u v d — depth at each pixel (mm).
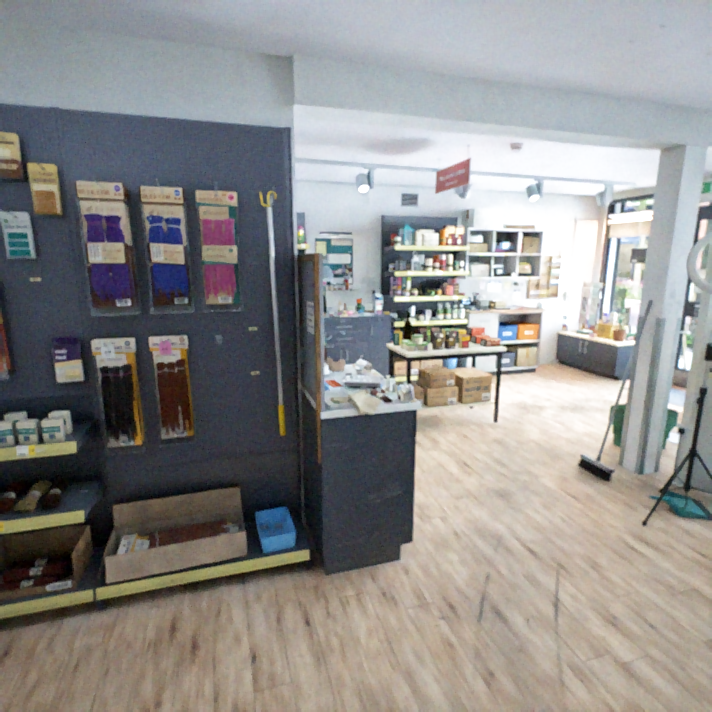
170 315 2088
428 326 5853
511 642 1830
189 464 2254
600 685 1644
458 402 4294
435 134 3335
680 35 1872
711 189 4482
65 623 1923
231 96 2037
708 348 2483
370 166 4329
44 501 1871
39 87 1829
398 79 2198
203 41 1927
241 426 2293
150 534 2151
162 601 2048
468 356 4086
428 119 2306
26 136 1797
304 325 2329
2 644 1817
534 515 2745
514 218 6146
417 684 1648
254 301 2187
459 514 2756
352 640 1838
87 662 1736
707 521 2683
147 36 1885
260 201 2103
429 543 2471
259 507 2411
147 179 1952
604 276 6579
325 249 5457
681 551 2405
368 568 2270
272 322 2233
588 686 1640
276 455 2380
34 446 1782
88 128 1852
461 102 2313
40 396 1998
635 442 3277
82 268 1946
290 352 2291
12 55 1783
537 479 3199
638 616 1966
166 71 1945
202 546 2060
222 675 1683
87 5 1657
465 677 1676
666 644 1821
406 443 2199
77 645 1813
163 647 1805
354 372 2774
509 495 2979
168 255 1961
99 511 2172
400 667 1717
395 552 2313
